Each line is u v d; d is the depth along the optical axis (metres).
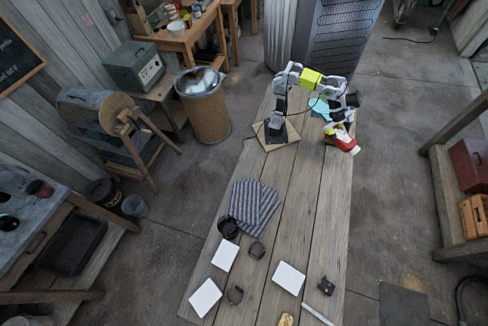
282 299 0.763
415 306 1.369
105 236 1.599
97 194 1.761
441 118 2.180
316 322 0.720
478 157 1.482
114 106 1.377
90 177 1.896
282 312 0.743
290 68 0.828
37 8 1.289
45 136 1.486
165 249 1.702
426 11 3.352
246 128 2.333
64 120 1.445
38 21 1.308
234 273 0.822
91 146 1.711
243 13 3.521
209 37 3.323
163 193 1.979
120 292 1.562
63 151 1.624
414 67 2.647
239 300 0.773
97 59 1.712
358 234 1.640
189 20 1.878
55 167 1.596
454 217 1.454
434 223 1.636
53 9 1.365
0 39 1.163
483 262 1.313
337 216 0.907
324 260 0.820
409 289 1.421
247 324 0.733
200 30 2.063
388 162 1.956
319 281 0.784
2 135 1.270
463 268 1.462
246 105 2.532
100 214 1.357
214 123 2.019
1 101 1.232
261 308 0.754
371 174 1.905
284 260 0.832
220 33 2.481
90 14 1.584
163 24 2.022
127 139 1.474
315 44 1.774
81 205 1.214
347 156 1.065
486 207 1.432
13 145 1.330
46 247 1.592
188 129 2.400
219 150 2.199
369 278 1.477
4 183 1.047
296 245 0.858
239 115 2.451
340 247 0.840
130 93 1.852
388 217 1.690
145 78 1.753
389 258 1.533
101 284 1.601
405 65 2.683
